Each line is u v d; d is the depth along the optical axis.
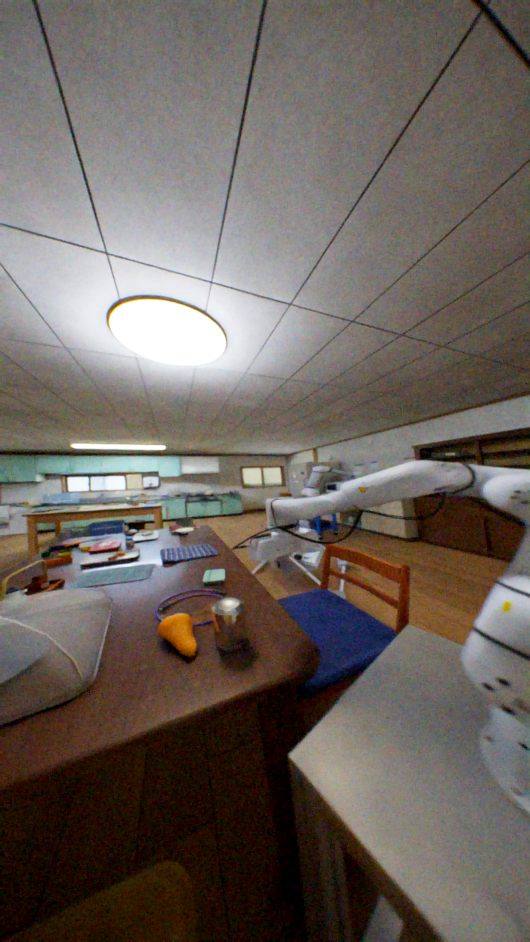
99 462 4.697
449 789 0.266
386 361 1.462
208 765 0.640
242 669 0.409
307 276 0.830
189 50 0.389
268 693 0.373
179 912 0.271
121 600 0.673
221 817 0.540
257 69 0.410
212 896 0.437
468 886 0.203
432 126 0.484
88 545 1.328
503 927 0.184
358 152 0.519
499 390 2.052
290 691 0.447
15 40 0.375
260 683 0.379
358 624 0.781
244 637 0.470
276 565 0.544
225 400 2.051
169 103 0.443
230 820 0.534
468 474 0.365
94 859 0.486
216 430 3.207
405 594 0.733
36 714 0.341
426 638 0.514
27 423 2.536
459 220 0.665
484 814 0.246
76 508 2.842
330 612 0.856
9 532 4.024
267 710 0.429
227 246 0.714
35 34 0.371
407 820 0.244
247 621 0.549
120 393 1.812
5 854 0.497
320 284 0.866
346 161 0.533
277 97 0.440
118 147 0.498
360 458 4.068
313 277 0.835
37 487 4.586
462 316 1.071
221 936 0.398
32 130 0.470
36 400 1.891
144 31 0.372
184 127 0.473
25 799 0.584
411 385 1.865
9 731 0.318
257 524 4.212
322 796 0.265
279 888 0.443
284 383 1.738
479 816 0.245
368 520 3.191
